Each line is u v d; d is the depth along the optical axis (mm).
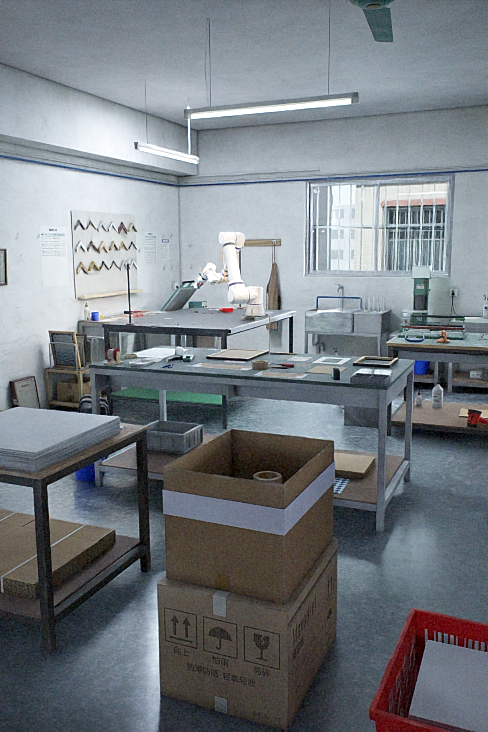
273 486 2216
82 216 7254
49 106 6248
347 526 3977
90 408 5167
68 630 2927
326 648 2723
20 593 2895
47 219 6760
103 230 7619
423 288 7819
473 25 4812
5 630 2935
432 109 7727
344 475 4326
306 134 8354
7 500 4443
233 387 4267
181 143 8558
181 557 2418
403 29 4873
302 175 8438
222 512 2312
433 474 4870
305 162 8415
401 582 3314
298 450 2763
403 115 7872
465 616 3011
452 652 2234
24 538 3307
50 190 6776
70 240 7110
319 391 3911
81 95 6667
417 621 2403
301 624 2382
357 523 4019
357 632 2890
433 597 3173
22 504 4370
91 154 6967
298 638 2359
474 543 3742
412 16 4603
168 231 8985
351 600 3150
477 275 7834
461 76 6245
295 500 2305
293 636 2302
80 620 3004
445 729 1908
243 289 6681
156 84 6415
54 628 2765
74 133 6600
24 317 6538
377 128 8010
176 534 2411
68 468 2782
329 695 2490
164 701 2466
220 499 2307
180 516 2388
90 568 3144
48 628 2733
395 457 4716
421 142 7842
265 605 2272
